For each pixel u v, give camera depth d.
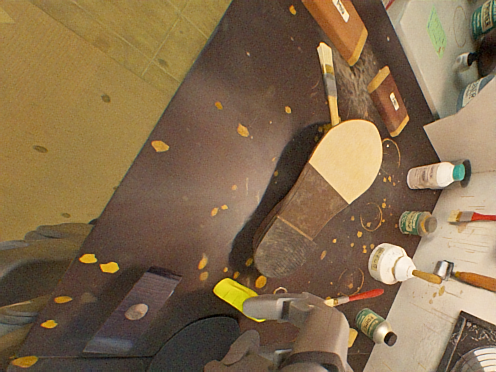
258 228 0.292
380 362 0.567
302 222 0.281
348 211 0.420
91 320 0.219
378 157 0.313
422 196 0.589
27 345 0.196
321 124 0.338
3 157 0.566
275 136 0.296
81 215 0.677
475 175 0.587
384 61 0.392
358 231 0.452
